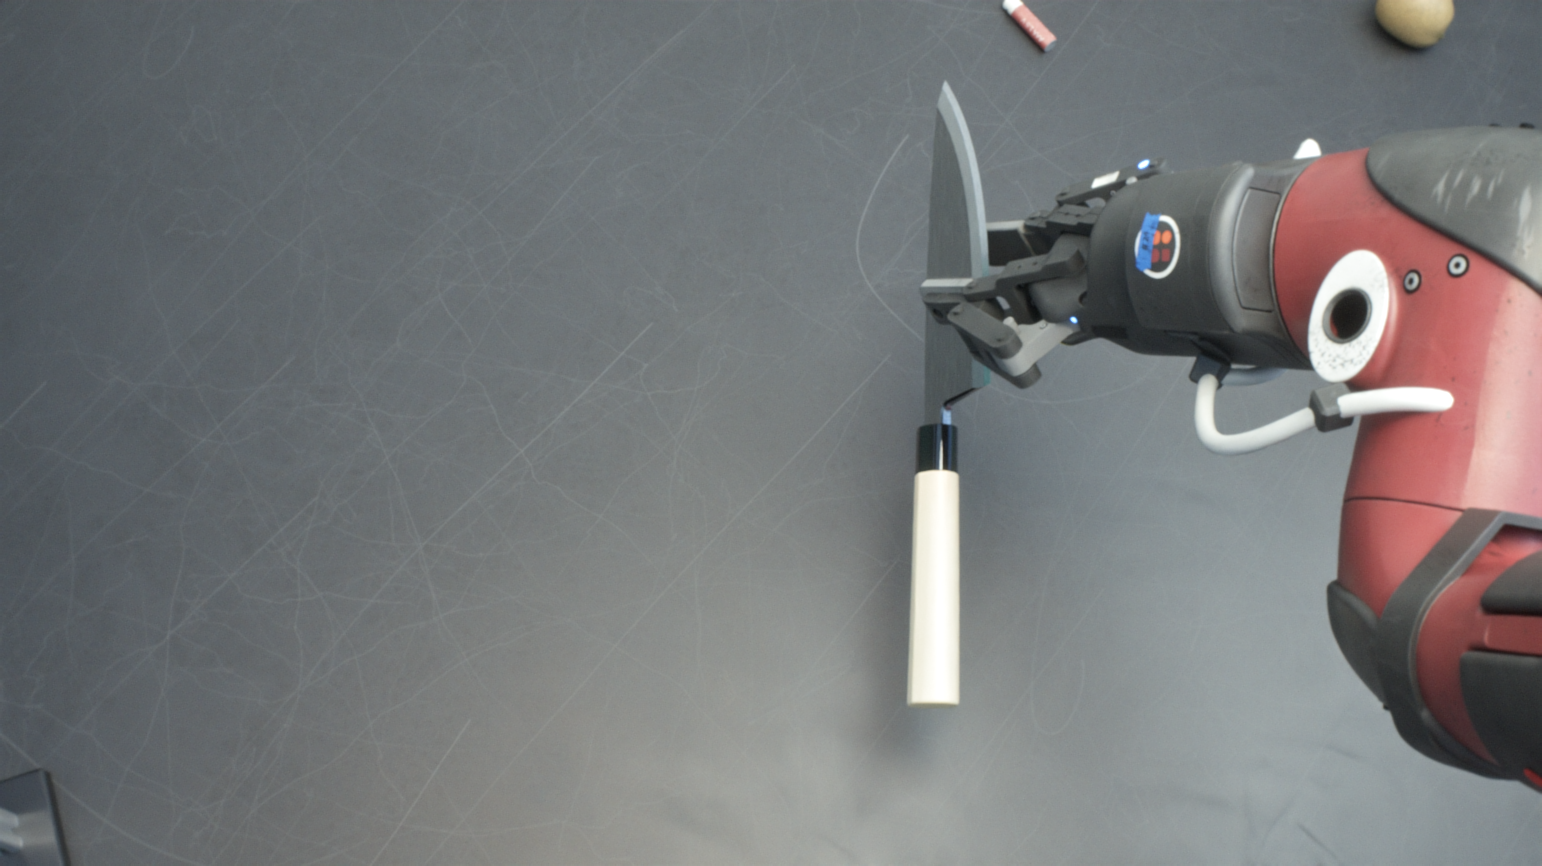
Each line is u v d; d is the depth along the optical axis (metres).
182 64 1.019
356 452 0.914
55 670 0.864
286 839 0.830
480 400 0.927
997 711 0.857
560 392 0.929
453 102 1.006
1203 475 0.910
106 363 0.936
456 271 0.959
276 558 0.890
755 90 1.009
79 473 0.909
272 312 0.949
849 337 0.943
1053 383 0.932
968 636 0.873
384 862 0.826
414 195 0.980
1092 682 0.863
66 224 0.973
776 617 0.877
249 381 0.932
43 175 0.987
